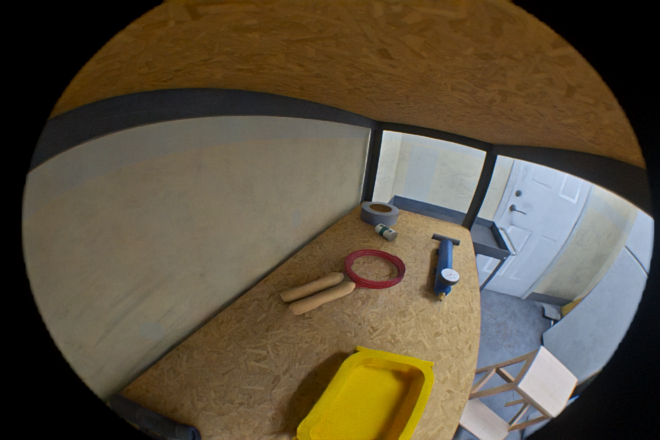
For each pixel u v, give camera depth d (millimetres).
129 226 134
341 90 197
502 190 1075
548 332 713
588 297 447
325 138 440
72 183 51
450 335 262
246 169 278
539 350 335
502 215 1154
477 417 253
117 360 75
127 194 123
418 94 165
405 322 299
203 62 65
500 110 122
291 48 70
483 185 578
